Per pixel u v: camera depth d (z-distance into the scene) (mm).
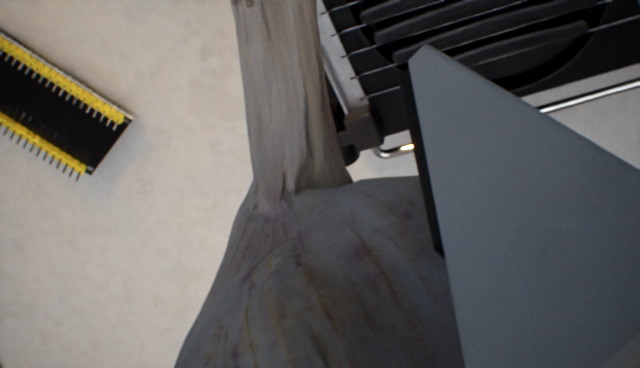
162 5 421
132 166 457
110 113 437
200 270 479
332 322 119
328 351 118
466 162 105
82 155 451
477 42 389
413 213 127
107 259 481
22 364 515
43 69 430
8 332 507
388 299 121
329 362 117
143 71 435
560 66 392
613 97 422
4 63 434
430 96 120
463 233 97
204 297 486
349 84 400
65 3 424
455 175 105
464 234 97
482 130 106
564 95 424
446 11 382
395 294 121
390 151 410
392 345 118
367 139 404
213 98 438
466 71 117
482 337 86
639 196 81
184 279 482
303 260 126
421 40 387
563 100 394
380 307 121
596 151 89
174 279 483
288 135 149
